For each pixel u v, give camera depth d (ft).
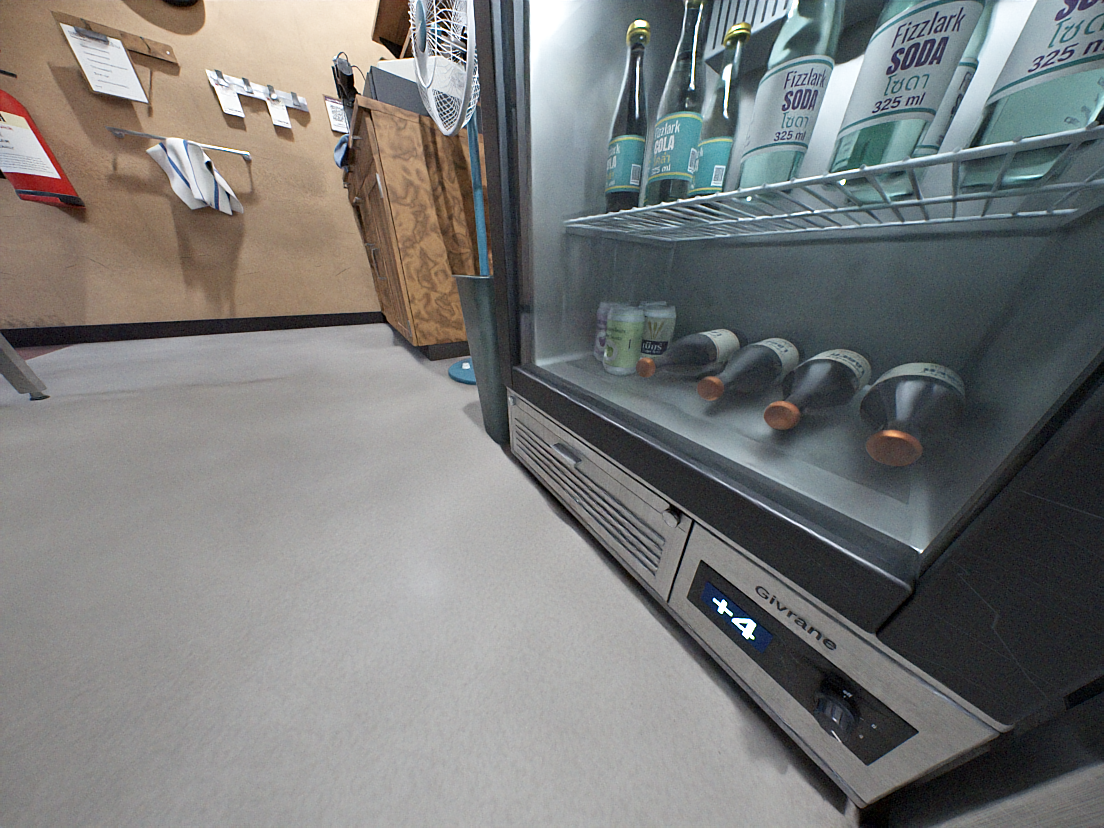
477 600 1.247
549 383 1.401
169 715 0.905
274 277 5.838
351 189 5.471
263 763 0.824
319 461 2.093
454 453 2.232
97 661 1.021
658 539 1.062
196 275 5.229
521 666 1.043
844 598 0.600
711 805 0.781
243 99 4.871
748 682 0.904
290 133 5.306
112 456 2.075
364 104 3.023
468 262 4.223
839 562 0.591
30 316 4.405
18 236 4.136
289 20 4.870
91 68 3.949
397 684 0.989
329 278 6.358
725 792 0.802
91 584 1.260
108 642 1.072
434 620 1.171
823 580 0.623
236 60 4.699
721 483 0.765
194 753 0.837
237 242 5.383
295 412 2.769
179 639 1.087
